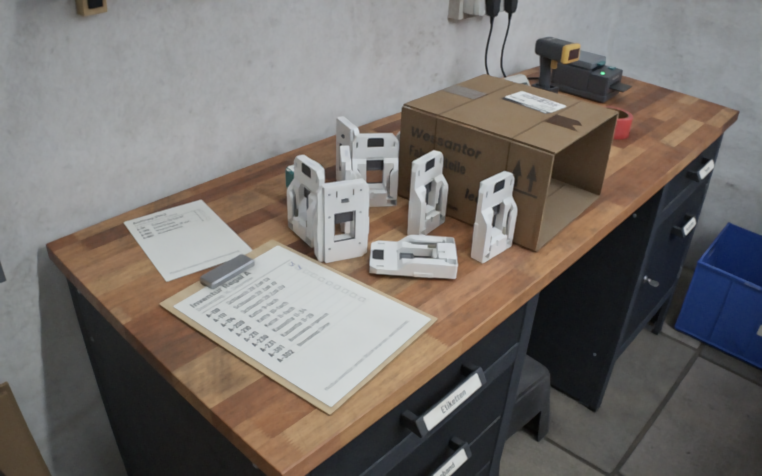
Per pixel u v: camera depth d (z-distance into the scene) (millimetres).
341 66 1407
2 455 1018
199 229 1046
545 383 1651
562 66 1733
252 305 871
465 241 1048
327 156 1318
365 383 754
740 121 2184
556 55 1496
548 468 1658
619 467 1666
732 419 1806
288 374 758
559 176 1249
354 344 811
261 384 748
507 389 1141
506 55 1908
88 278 913
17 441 1037
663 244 1675
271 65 1255
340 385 747
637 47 2368
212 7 1100
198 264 958
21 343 1059
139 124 1085
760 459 1663
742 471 1628
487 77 1247
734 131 2214
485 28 1775
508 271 976
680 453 1696
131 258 965
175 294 885
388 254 974
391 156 1106
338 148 1178
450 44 1684
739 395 1896
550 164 943
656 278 1773
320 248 967
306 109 1378
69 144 1000
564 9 2075
